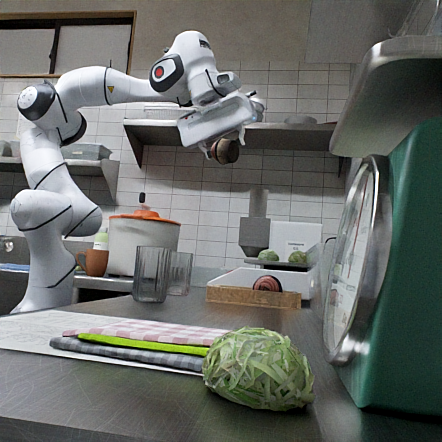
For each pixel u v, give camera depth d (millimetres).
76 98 1161
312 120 1820
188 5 2209
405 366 226
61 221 1045
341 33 1188
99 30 2340
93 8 2295
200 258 2017
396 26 1134
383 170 267
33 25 2437
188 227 2047
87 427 175
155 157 2122
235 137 1894
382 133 353
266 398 213
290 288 993
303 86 2054
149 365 285
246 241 1587
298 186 1992
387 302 232
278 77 2080
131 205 2107
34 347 310
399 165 253
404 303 230
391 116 315
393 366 227
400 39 231
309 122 1814
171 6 2223
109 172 2028
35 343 324
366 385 230
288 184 2000
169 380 255
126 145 2155
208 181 2063
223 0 2182
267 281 869
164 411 201
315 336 491
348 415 218
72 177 2178
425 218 235
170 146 2118
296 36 2094
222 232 2018
